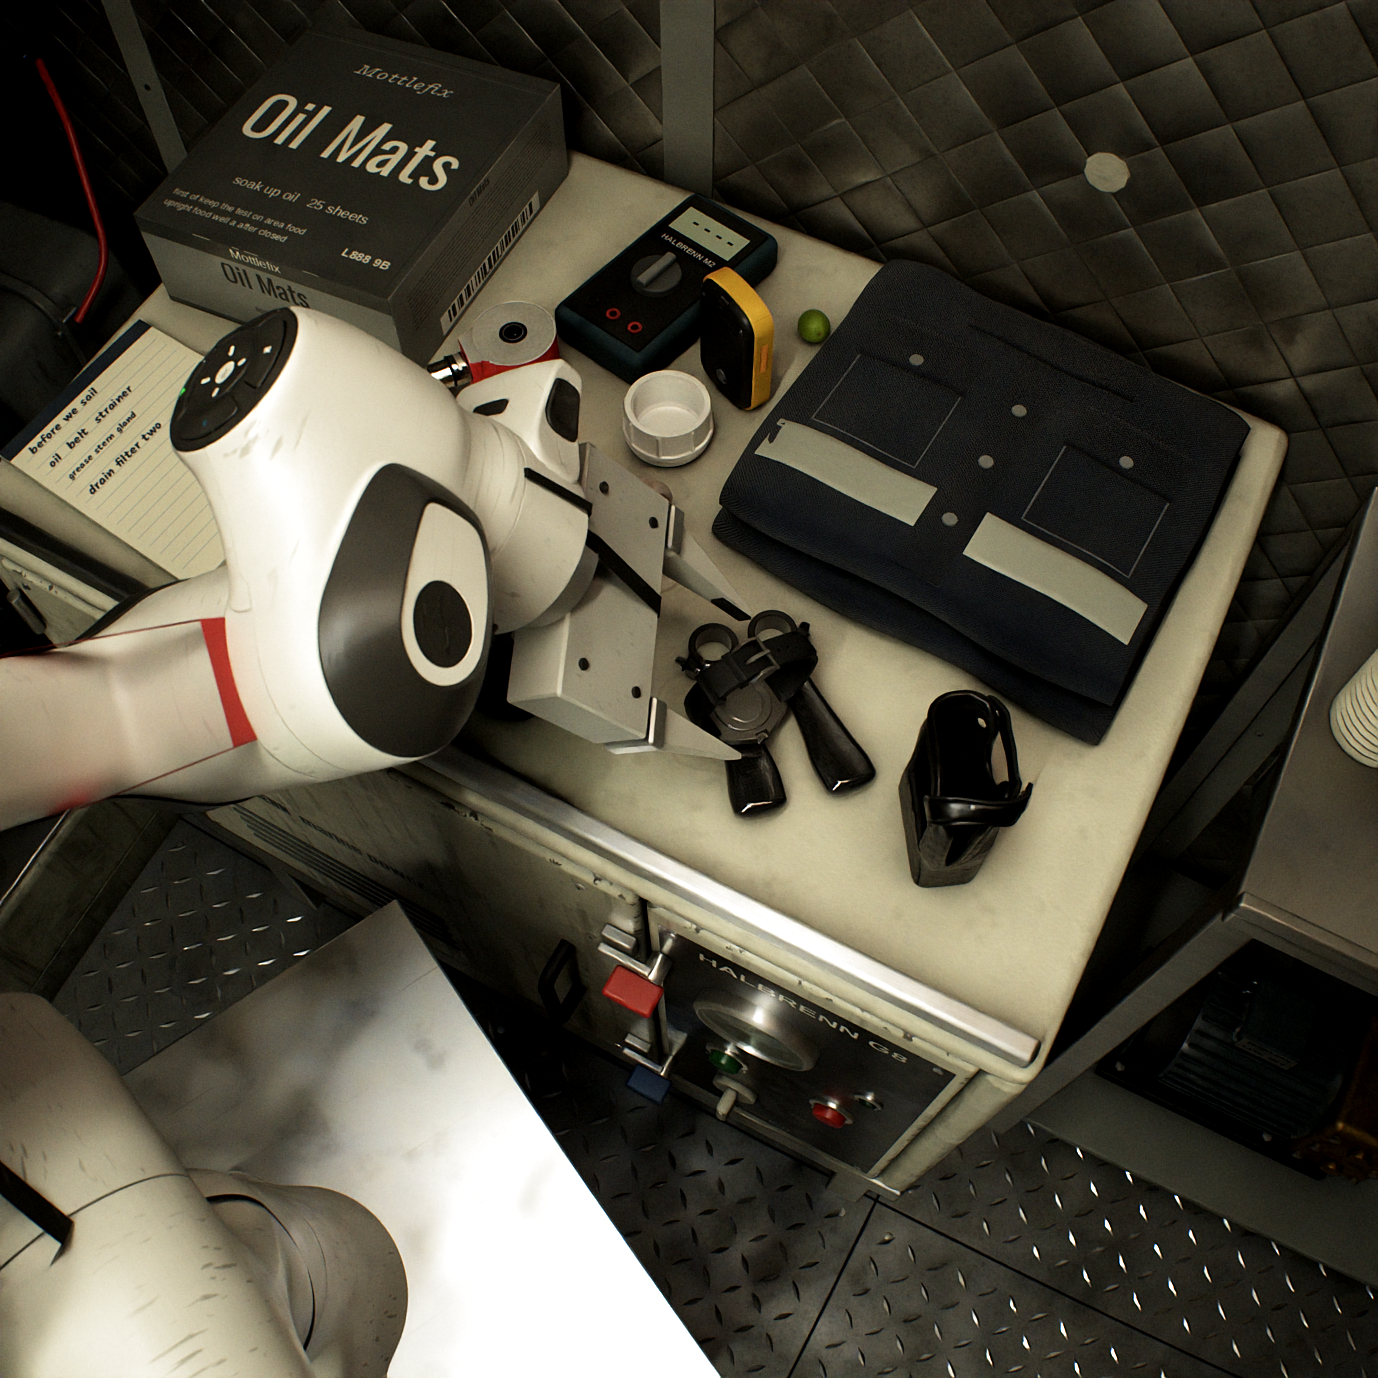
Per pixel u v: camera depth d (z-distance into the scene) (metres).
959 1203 1.508
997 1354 1.431
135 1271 0.480
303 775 0.522
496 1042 1.597
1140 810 0.807
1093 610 0.790
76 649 0.519
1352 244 0.802
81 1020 1.605
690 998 0.952
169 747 0.526
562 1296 0.825
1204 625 0.862
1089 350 0.881
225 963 1.639
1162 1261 1.472
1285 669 1.119
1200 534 0.824
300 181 0.926
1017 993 0.755
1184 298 0.909
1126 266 0.913
